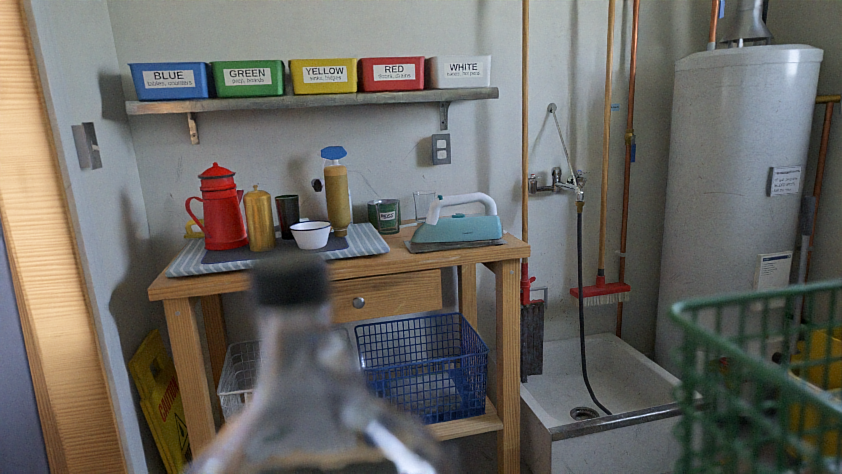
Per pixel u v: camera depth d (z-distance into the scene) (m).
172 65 1.453
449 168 1.993
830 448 1.569
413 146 1.940
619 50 2.046
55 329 1.241
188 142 1.752
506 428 1.706
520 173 2.069
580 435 1.663
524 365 2.112
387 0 1.797
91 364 1.280
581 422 1.684
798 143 1.722
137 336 1.564
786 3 1.966
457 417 1.740
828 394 0.442
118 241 1.491
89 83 1.400
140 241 1.684
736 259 1.818
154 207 1.775
